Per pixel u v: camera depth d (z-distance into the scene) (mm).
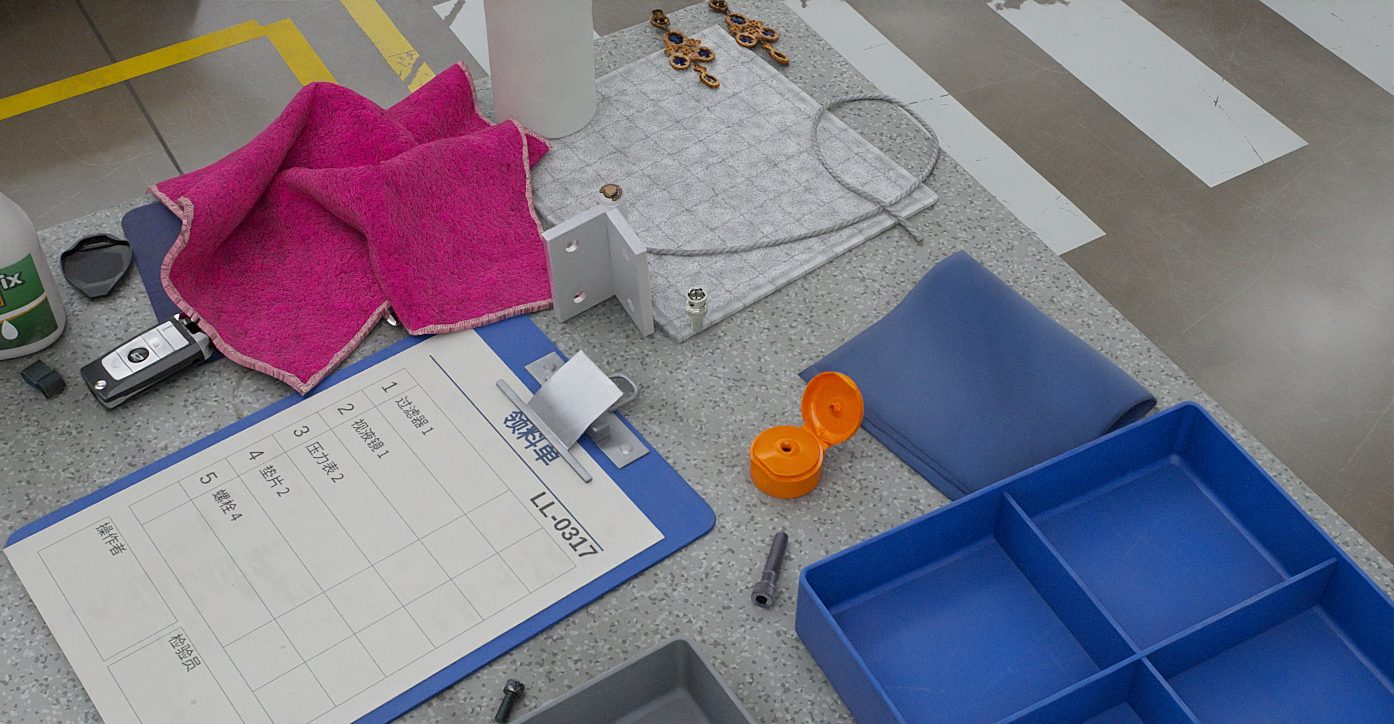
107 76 2697
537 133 1177
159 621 906
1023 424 1000
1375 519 2107
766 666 894
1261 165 2567
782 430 981
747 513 963
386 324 1064
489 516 956
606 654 898
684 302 1073
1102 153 2584
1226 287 2386
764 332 1061
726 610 918
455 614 911
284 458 984
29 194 2505
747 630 909
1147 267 2413
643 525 952
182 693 876
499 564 933
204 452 986
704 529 952
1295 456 2176
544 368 1032
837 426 981
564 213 1130
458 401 1015
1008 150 2586
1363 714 872
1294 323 2339
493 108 1211
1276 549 934
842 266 1102
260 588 921
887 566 913
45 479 977
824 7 2836
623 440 994
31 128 2609
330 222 1104
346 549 940
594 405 990
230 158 1150
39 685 883
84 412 1012
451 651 895
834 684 878
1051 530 951
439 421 1004
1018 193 2519
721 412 1015
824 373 977
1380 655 884
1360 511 2115
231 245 1099
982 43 2772
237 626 904
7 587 925
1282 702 876
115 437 999
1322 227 2473
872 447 997
